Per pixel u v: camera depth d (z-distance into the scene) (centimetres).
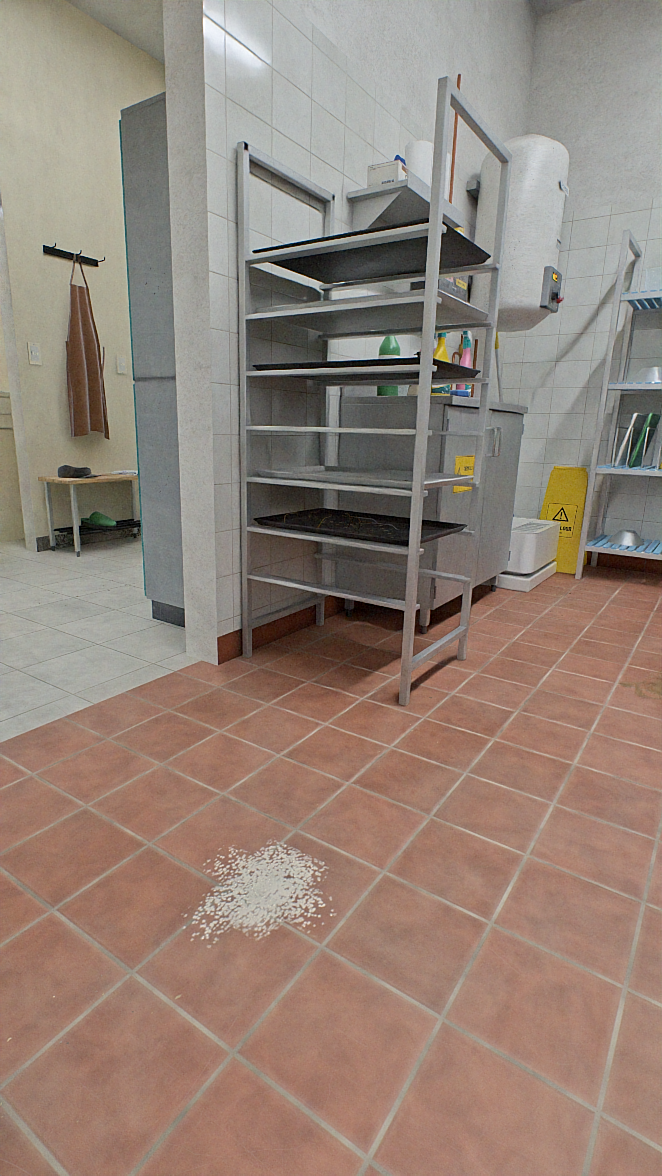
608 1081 74.3
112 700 172.7
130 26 345.7
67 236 348.4
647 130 311.5
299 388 211.3
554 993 85.8
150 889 103.0
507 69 308.9
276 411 203.1
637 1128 69.3
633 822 124.2
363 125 216.5
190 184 166.4
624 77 312.5
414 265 180.3
